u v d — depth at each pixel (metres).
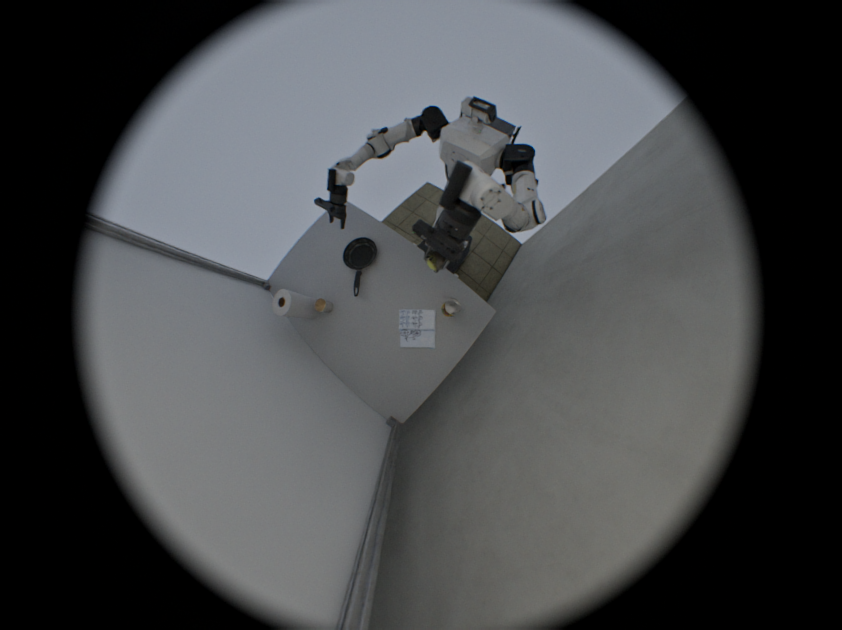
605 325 0.255
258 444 0.198
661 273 0.131
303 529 0.110
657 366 0.100
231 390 0.234
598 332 0.268
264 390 0.328
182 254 0.241
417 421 0.925
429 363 0.730
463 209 0.273
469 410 0.580
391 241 0.805
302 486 0.192
